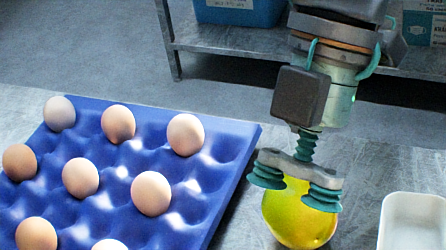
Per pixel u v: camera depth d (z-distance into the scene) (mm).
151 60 2531
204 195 627
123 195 661
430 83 2152
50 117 728
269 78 2312
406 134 1962
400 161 652
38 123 803
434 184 618
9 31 2961
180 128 656
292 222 533
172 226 597
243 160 655
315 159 675
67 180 631
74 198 651
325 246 579
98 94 2395
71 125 749
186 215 624
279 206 543
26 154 670
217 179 656
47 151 744
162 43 2626
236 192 653
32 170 679
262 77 2324
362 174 646
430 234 564
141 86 2393
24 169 668
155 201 596
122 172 672
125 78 2455
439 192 608
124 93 2373
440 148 1887
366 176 642
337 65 377
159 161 674
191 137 658
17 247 627
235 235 607
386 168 647
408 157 655
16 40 2871
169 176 675
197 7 2278
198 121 671
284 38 2158
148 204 596
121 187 660
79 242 598
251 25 2242
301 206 532
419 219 572
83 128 752
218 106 2222
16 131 796
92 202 628
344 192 630
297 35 388
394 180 631
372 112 2073
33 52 2748
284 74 373
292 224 533
